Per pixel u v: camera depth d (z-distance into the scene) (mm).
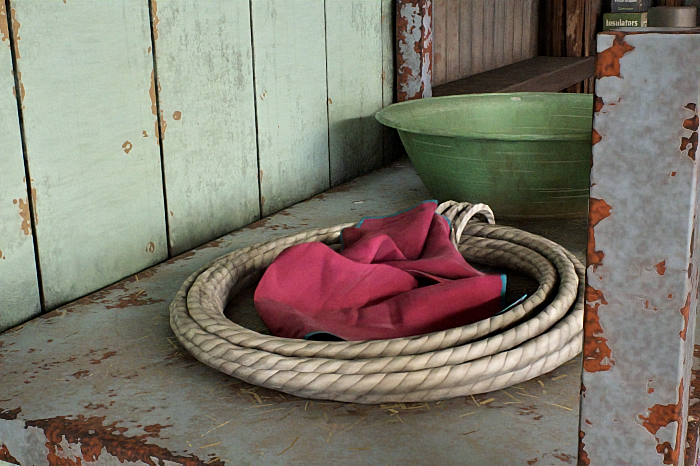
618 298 321
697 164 299
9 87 614
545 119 1039
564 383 513
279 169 939
